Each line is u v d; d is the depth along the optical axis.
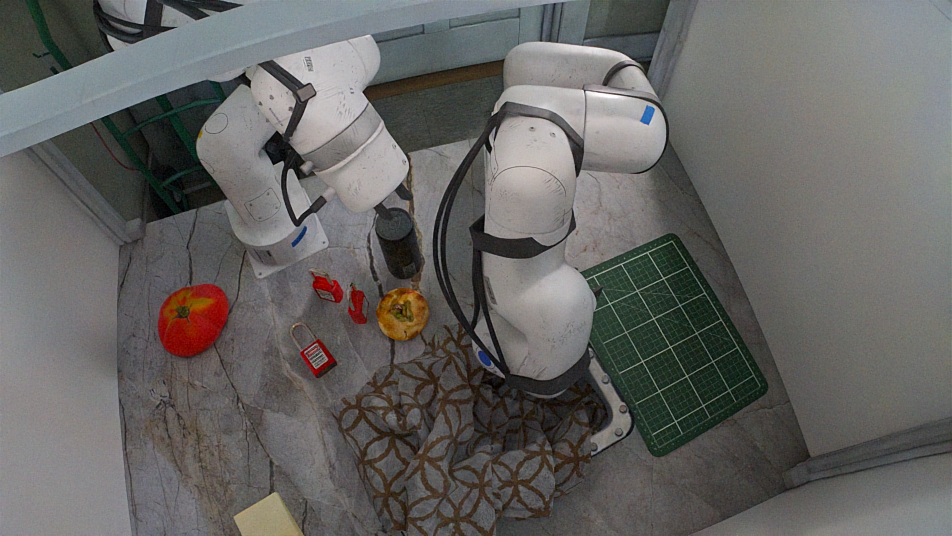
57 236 0.662
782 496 0.656
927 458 0.438
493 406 0.695
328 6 0.247
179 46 0.239
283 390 0.760
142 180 1.816
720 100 0.759
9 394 0.493
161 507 0.676
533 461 0.634
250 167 0.660
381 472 0.632
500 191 0.454
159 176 1.734
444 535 0.592
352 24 0.248
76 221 0.724
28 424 0.512
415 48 2.088
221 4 0.385
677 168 0.928
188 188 2.008
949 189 0.400
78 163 1.356
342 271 0.841
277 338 0.793
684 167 0.926
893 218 0.482
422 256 0.852
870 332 0.551
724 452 0.719
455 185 0.512
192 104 1.409
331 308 0.815
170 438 0.722
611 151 0.503
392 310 0.792
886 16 0.414
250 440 0.726
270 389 0.760
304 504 0.690
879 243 0.512
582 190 0.906
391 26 0.256
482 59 2.238
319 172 0.463
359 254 0.854
